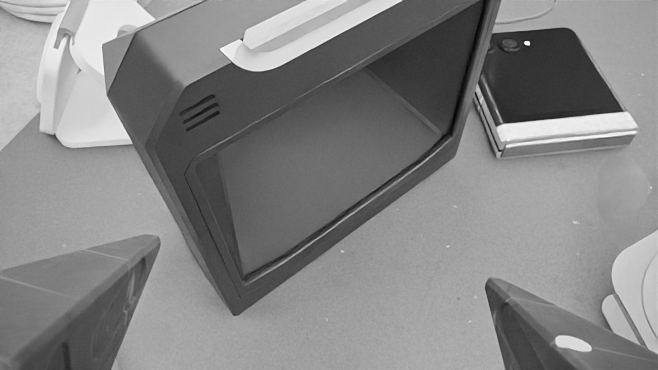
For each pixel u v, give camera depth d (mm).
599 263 237
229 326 224
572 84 287
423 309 226
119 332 89
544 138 265
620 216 251
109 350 85
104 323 83
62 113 297
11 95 325
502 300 104
